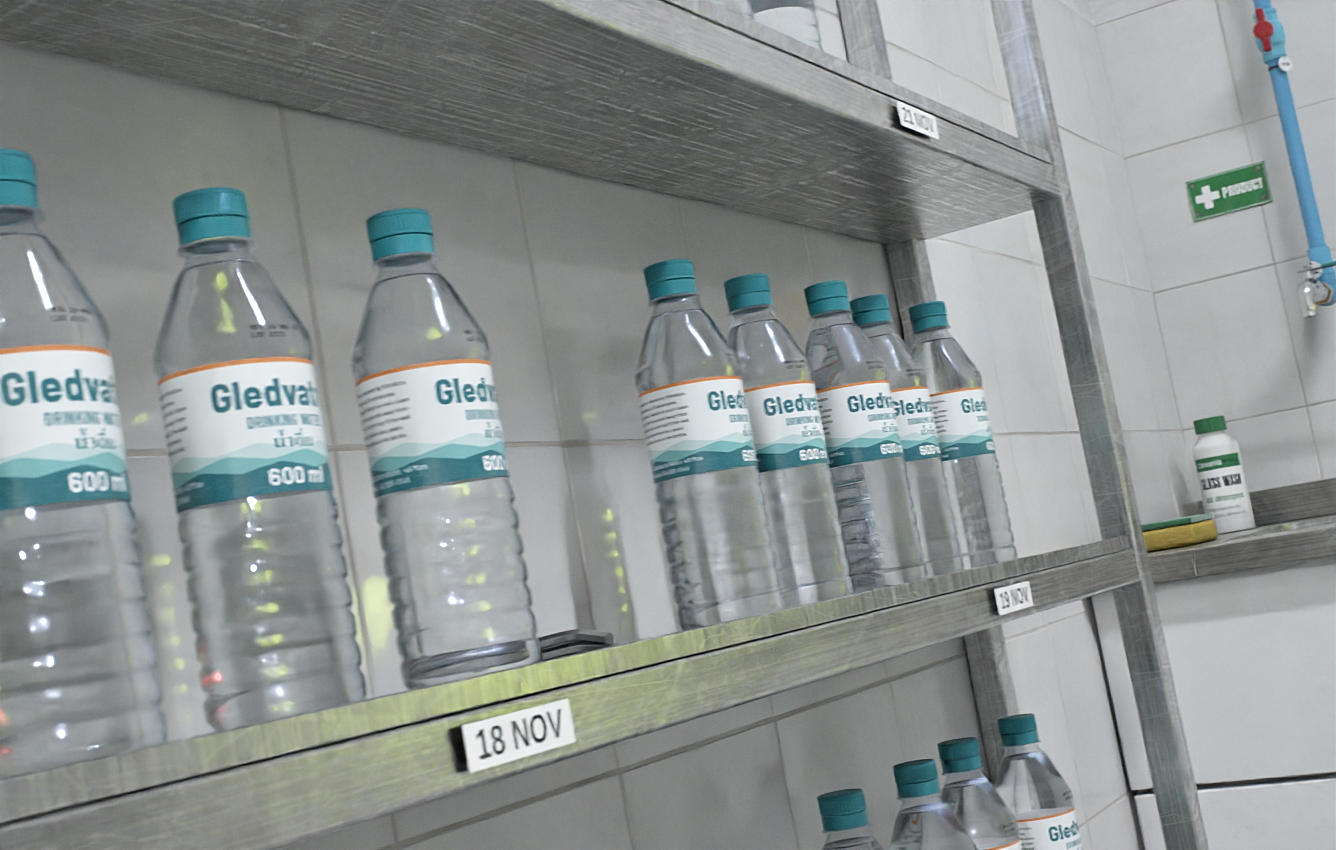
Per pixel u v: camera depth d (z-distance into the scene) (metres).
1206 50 2.358
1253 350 2.326
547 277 1.053
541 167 1.074
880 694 1.343
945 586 1.052
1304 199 2.238
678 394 0.975
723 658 0.797
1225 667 1.766
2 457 0.561
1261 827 1.748
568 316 1.065
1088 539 1.897
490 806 0.898
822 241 1.432
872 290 1.505
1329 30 2.273
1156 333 2.367
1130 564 1.410
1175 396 2.382
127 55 0.757
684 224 1.225
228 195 0.689
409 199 0.948
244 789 0.526
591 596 1.021
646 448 1.113
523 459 0.990
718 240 1.266
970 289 1.731
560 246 1.074
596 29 0.831
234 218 0.689
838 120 1.081
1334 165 2.270
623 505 1.074
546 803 0.940
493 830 0.896
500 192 1.028
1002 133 1.355
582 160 1.069
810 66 1.041
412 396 0.745
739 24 0.964
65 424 0.570
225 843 0.515
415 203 0.952
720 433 0.974
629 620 1.052
